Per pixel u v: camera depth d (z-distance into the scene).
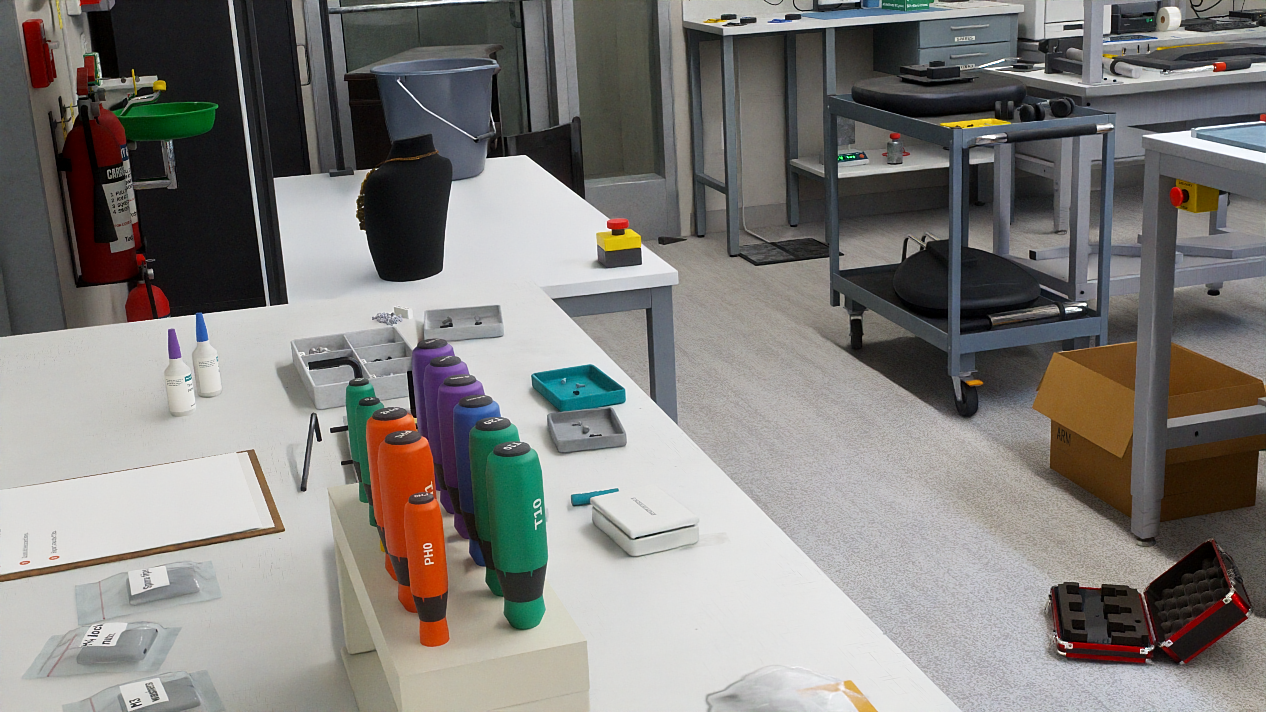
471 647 0.844
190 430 1.642
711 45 6.489
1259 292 5.327
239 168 5.474
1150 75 4.549
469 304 2.100
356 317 2.064
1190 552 3.040
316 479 1.481
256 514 1.389
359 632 1.106
